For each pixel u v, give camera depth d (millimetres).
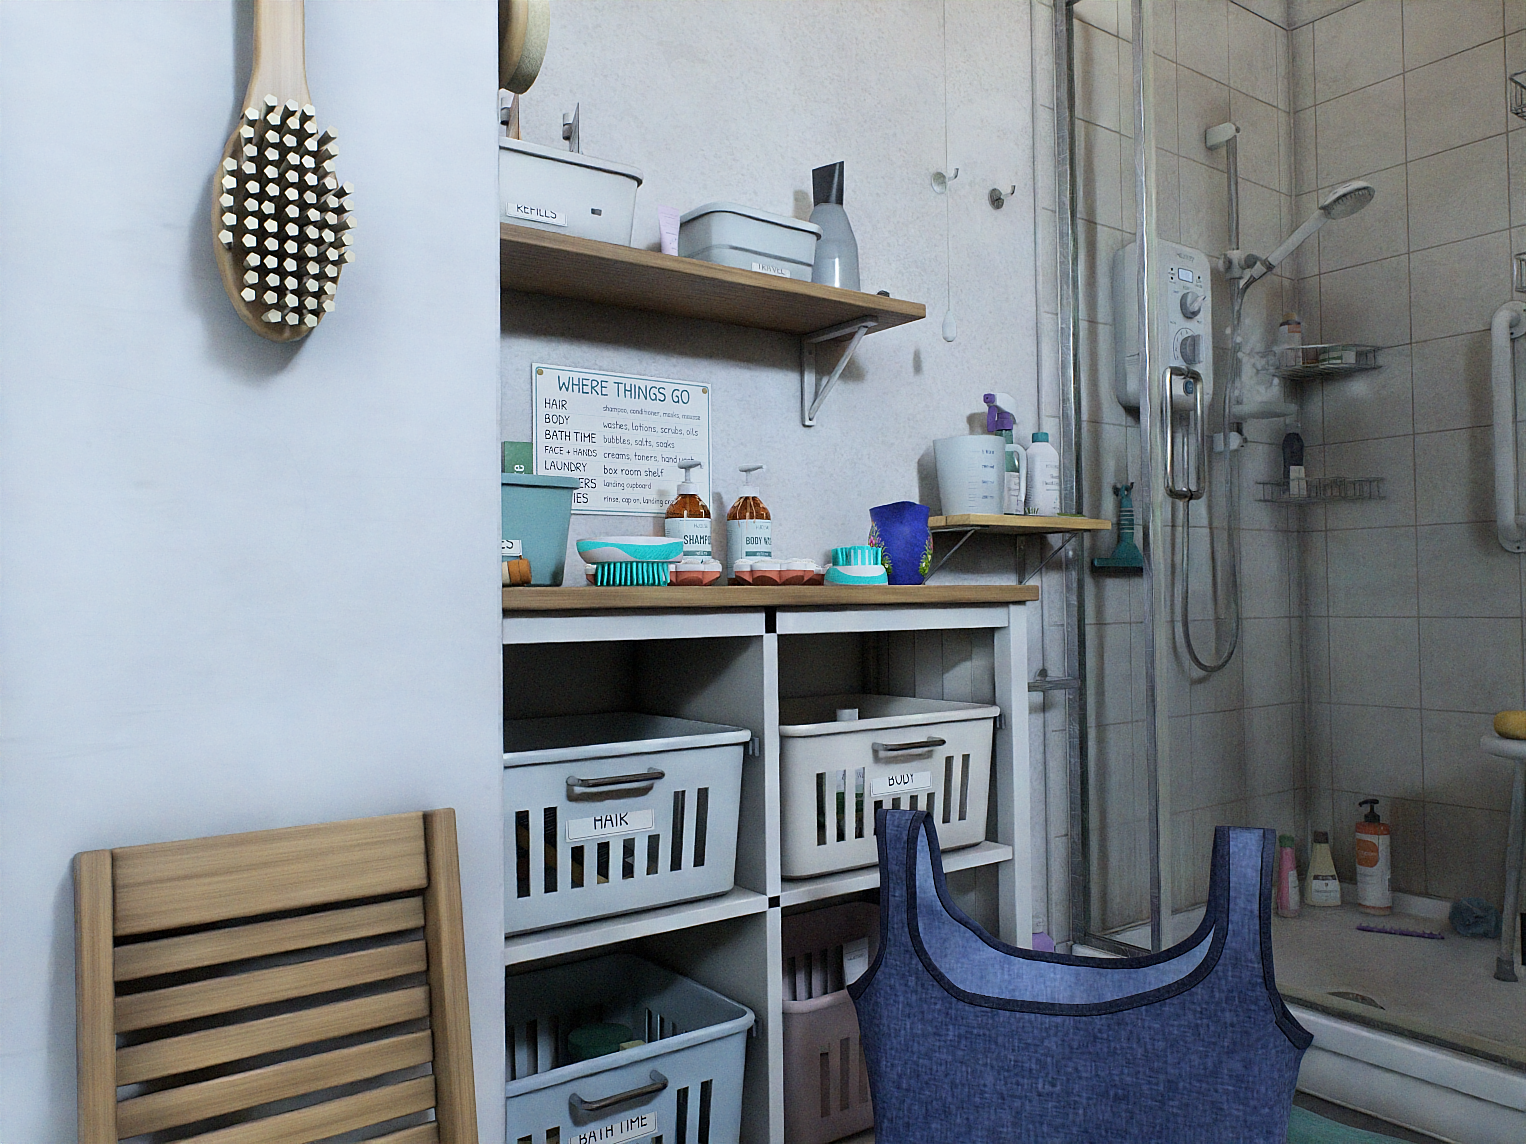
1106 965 1315
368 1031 669
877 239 1999
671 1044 1293
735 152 1825
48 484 583
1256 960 1102
